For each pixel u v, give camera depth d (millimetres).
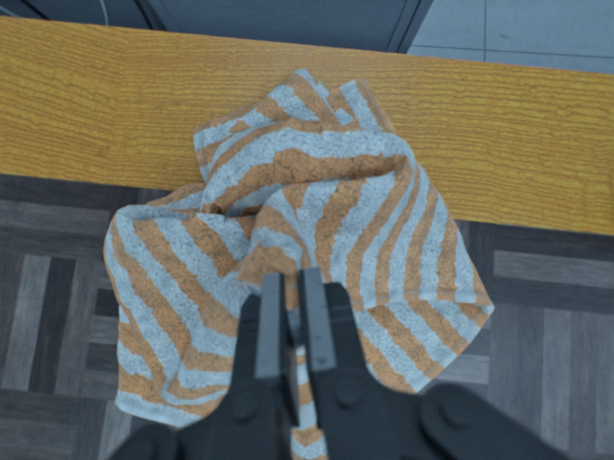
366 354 221
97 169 244
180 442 63
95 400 227
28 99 249
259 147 158
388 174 151
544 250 236
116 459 59
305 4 517
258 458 56
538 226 239
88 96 249
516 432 54
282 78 250
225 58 252
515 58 1171
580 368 228
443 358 225
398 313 223
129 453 58
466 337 224
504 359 229
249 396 64
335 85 249
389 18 534
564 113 247
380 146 160
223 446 59
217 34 603
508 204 240
